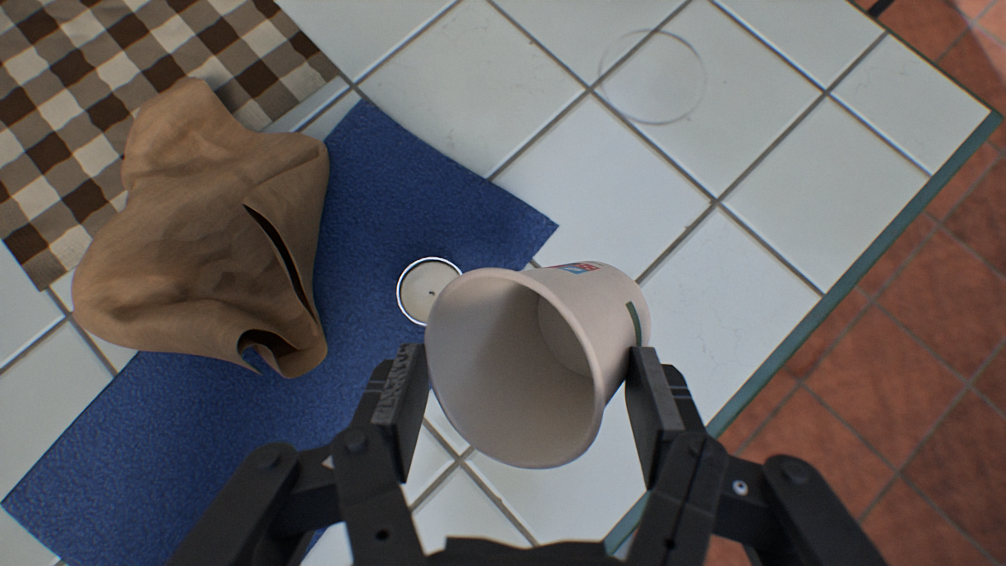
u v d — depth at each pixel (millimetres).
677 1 340
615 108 322
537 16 337
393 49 332
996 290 1055
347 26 335
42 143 315
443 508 270
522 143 317
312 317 268
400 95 324
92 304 248
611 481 273
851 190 310
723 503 112
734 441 988
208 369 284
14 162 313
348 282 295
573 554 95
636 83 326
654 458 127
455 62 330
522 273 148
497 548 96
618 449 277
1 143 315
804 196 309
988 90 1159
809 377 1015
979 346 1030
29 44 331
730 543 947
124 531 265
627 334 155
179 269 264
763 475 109
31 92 323
